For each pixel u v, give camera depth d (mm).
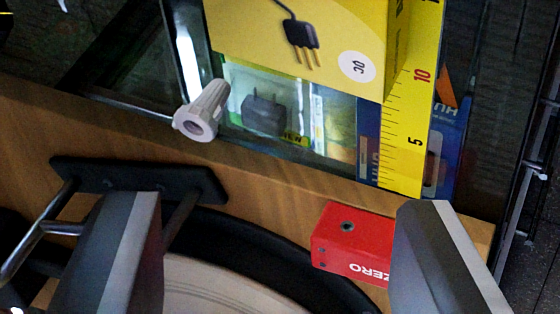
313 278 537
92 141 479
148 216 116
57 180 524
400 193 480
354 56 354
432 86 403
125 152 480
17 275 592
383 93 368
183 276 511
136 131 469
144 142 467
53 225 476
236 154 473
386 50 347
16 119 479
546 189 989
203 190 480
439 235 125
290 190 471
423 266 118
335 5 333
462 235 127
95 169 489
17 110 471
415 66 394
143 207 118
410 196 480
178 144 469
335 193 471
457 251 121
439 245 122
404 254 130
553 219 2026
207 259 509
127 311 92
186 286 521
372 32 340
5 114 478
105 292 95
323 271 529
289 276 526
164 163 480
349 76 364
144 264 108
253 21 352
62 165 495
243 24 355
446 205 138
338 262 464
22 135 491
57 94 473
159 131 472
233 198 492
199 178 471
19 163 518
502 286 2330
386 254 454
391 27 342
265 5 343
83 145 484
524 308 2399
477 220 479
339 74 365
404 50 381
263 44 362
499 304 107
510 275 2275
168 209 512
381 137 443
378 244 457
